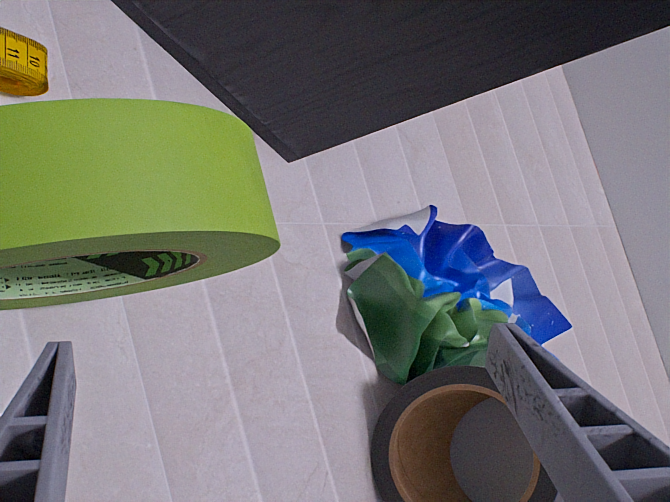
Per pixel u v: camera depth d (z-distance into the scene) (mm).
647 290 817
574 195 790
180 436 417
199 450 423
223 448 433
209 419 432
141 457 399
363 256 545
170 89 483
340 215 551
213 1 456
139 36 479
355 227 558
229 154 301
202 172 287
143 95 468
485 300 596
